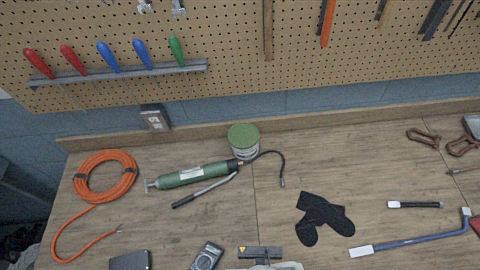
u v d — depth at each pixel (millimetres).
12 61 729
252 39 750
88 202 1018
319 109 1099
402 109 1126
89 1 617
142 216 984
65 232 960
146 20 670
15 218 1749
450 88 1074
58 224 976
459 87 1074
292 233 938
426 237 905
